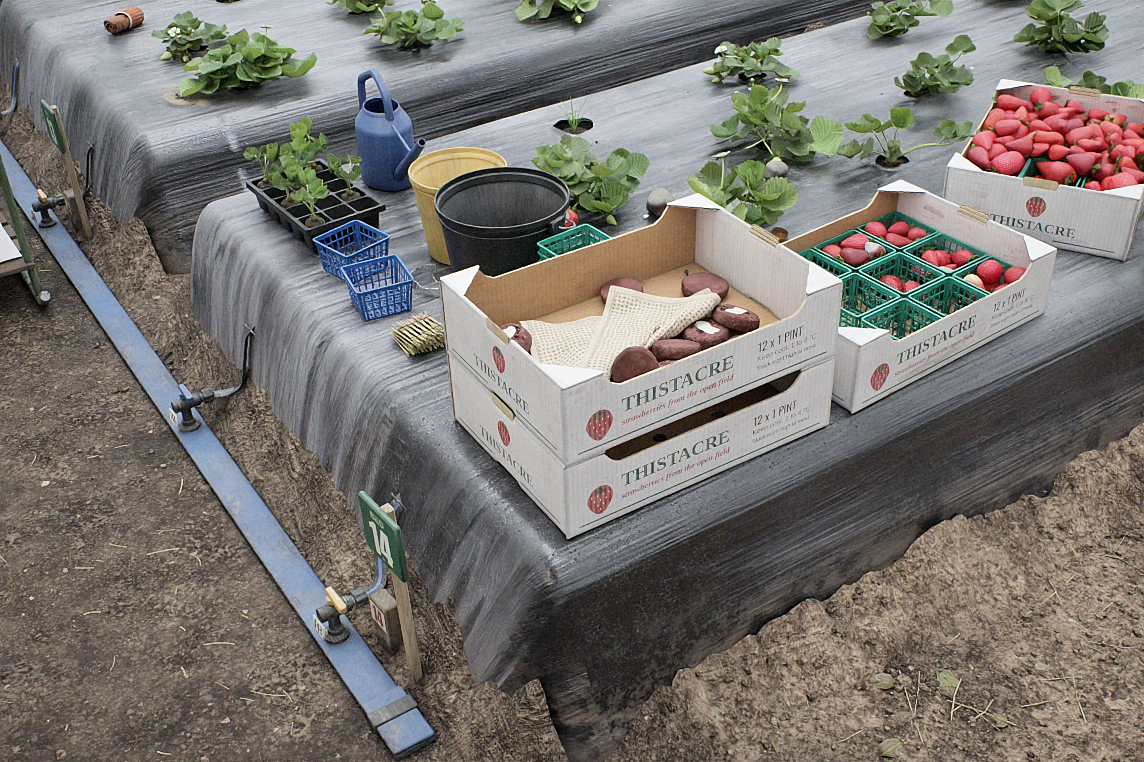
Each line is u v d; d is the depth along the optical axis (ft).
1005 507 7.009
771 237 6.242
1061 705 6.108
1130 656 6.341
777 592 6.259
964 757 5.862
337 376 7.094
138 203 9.668
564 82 11.141
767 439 6.156
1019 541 6.899
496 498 5.998
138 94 10.255
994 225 7.174
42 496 7.678
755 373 5.878
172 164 9.592
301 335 7.444
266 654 6.569
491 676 5.990
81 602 6.925
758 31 12.108
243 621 6.769
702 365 5.653
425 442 6.428
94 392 8.562
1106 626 6.512
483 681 6.047
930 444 6.645
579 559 5.694
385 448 6.658
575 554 5.701
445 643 6.199
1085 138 8.241
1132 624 6.521
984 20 10.985
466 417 6.344
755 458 6.190
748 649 6.179
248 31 11.392
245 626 6.739
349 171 8.138
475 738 5.931
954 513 6.809
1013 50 10.433
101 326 9.195
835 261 7.241
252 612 6.822
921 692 6.201
